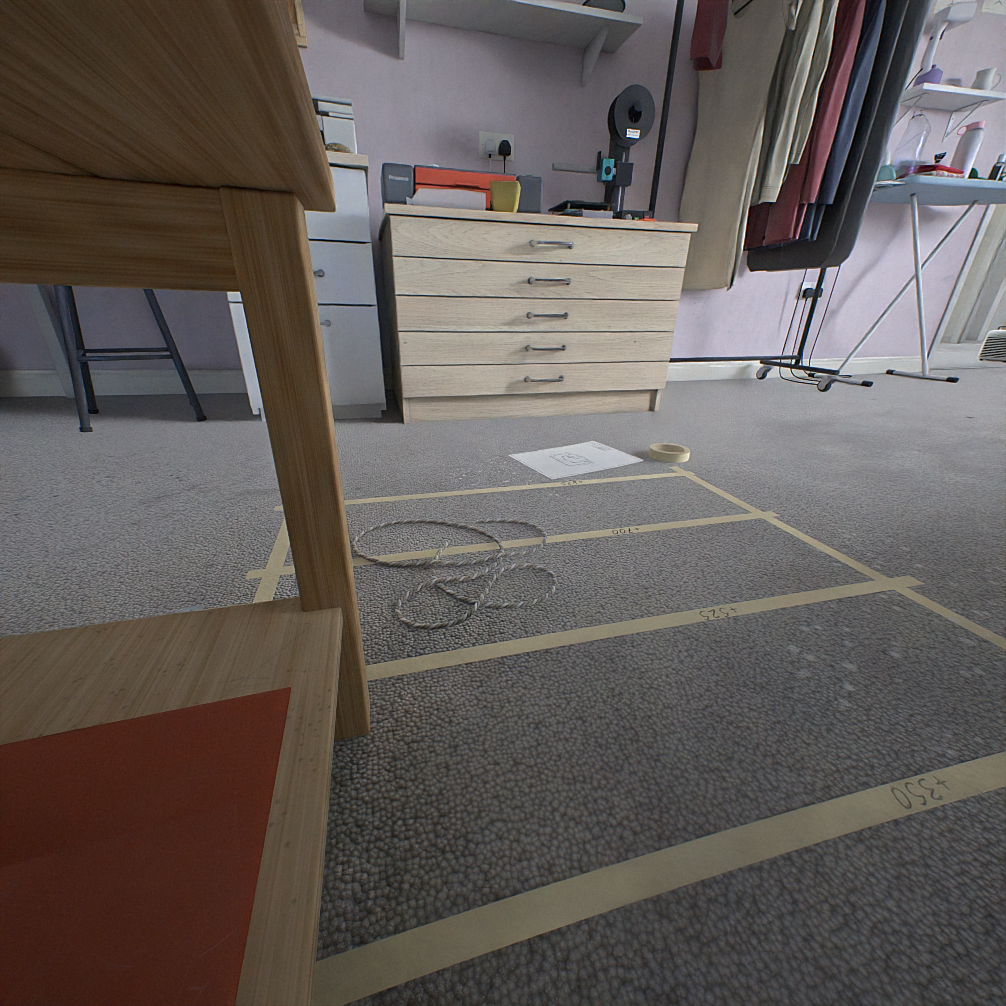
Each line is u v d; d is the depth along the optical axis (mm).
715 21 1672
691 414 1756
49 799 231
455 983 287
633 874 340
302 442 321
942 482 1111
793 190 1819
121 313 1793
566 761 421
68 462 1134
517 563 735
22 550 750
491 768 413
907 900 333
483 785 399
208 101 148
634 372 1679
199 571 700
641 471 1150
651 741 442
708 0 1650
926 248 2618
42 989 167
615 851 354
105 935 178
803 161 1779
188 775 241
